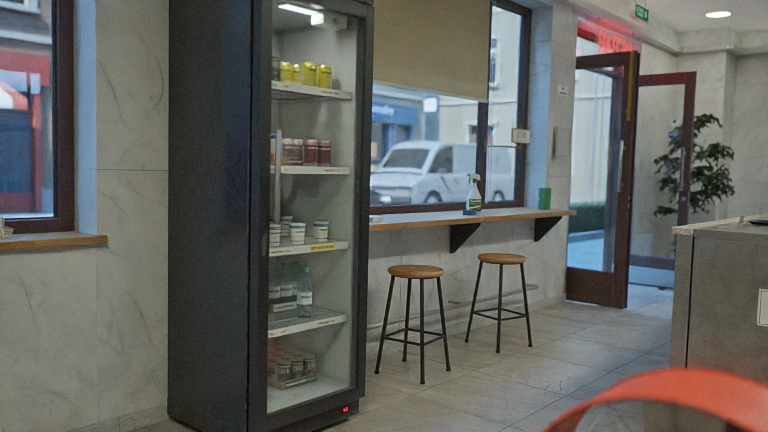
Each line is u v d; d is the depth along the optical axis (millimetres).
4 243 2342
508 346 4281
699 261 2860
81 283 2593
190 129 2700
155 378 2862
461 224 4381
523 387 3477
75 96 2702
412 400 3238
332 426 2887
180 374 2814
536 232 5302
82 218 2700
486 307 4845
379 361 3635
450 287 4484
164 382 2896
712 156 6909
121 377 2744
